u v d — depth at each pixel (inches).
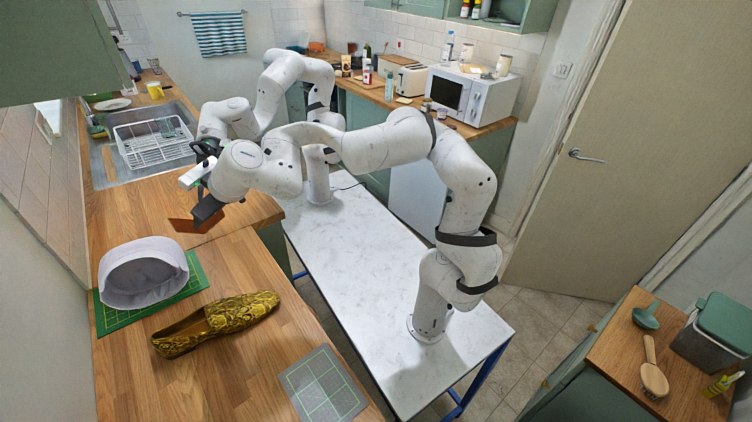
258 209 45.51
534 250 71.40
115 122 71.62
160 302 32.49
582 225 64.59
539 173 79.84
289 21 120.34
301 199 55.69
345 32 121.46
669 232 61.50
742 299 45.20
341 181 60.84
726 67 43.29
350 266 43.83
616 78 46.95
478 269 24.64
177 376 26.90
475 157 21.82
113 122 71.21
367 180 111.47
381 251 46.39
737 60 42.54
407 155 21.45
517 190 87.55
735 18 39.88
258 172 20.83
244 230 41.86
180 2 97.03
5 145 29.29
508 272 77.52
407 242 48.14
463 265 25.61
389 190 96.96
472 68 74.58
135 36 94.18
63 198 38.23
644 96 47.67
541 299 77.48
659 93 47.01
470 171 21.28
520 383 61.29
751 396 29.05
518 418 48.92
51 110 52.66
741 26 40.24
